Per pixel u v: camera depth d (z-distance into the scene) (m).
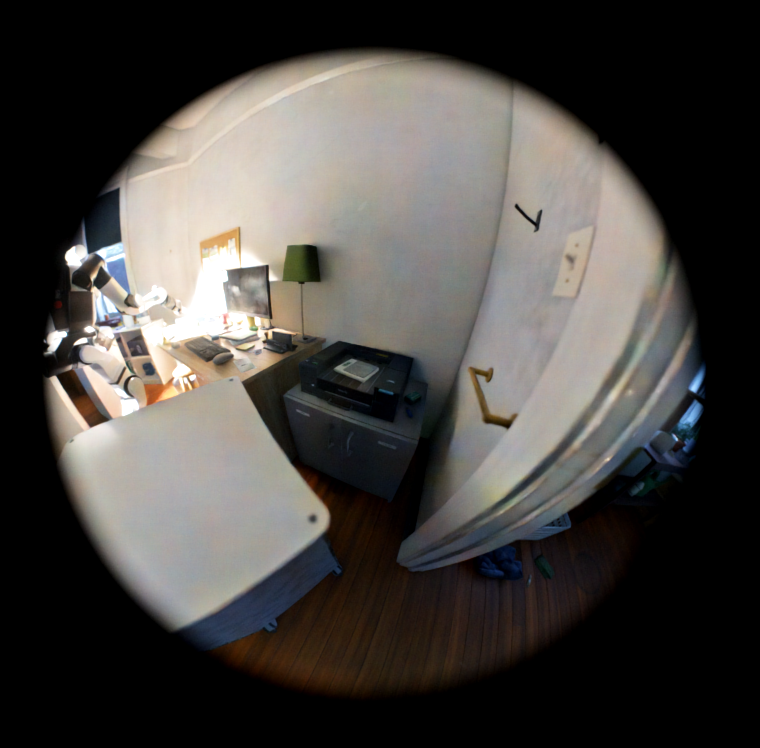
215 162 0.684
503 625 0.323
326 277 0.916
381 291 0.858
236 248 0.994
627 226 0.061
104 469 0.108
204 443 0.219
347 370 0.738
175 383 1.200
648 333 0.067
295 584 0.256
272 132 0.532
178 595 0.057
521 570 0.488
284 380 0.828
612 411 0.103
